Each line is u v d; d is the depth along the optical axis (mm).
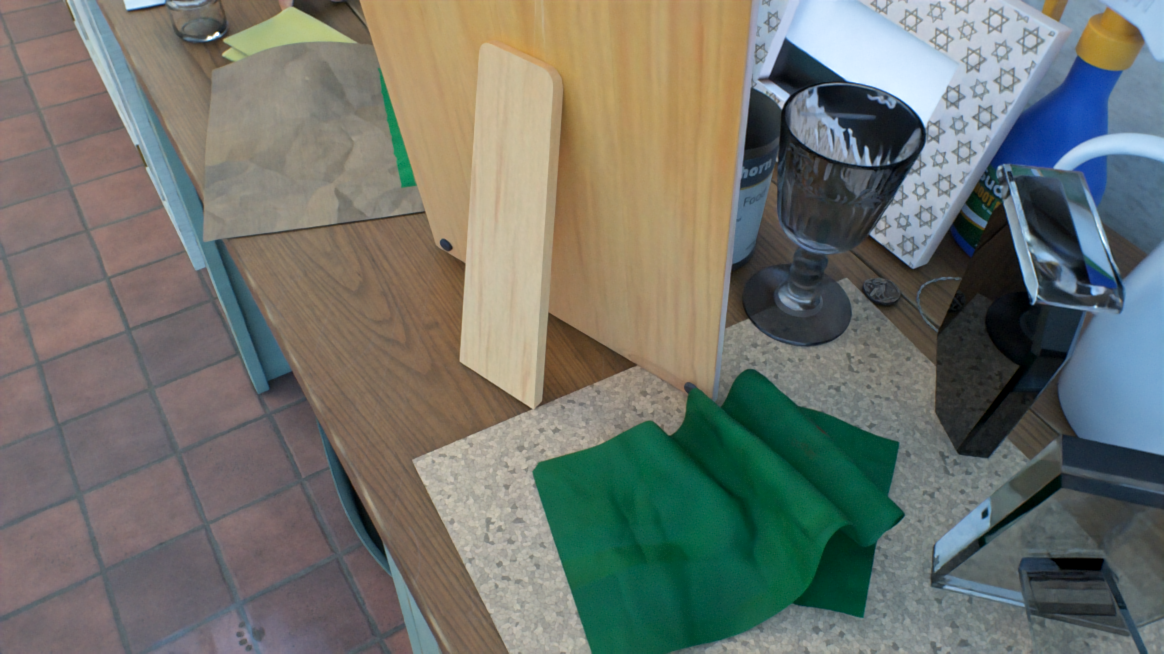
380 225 652
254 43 771
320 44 756
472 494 510
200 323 1753
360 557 1453
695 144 390
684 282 472
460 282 619
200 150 697
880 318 611
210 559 1439
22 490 1503
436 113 509
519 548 489
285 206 658
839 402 564
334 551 1457
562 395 560
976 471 535
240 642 1355
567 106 428
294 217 651
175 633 1360
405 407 549
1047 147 574
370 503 507
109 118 2150
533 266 483
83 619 1367
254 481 1534
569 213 495
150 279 1822
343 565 1443
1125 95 662
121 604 1385
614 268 507
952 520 513
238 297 1502
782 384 571
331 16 828
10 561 1422
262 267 619
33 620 1363
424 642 758
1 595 1385
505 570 481
